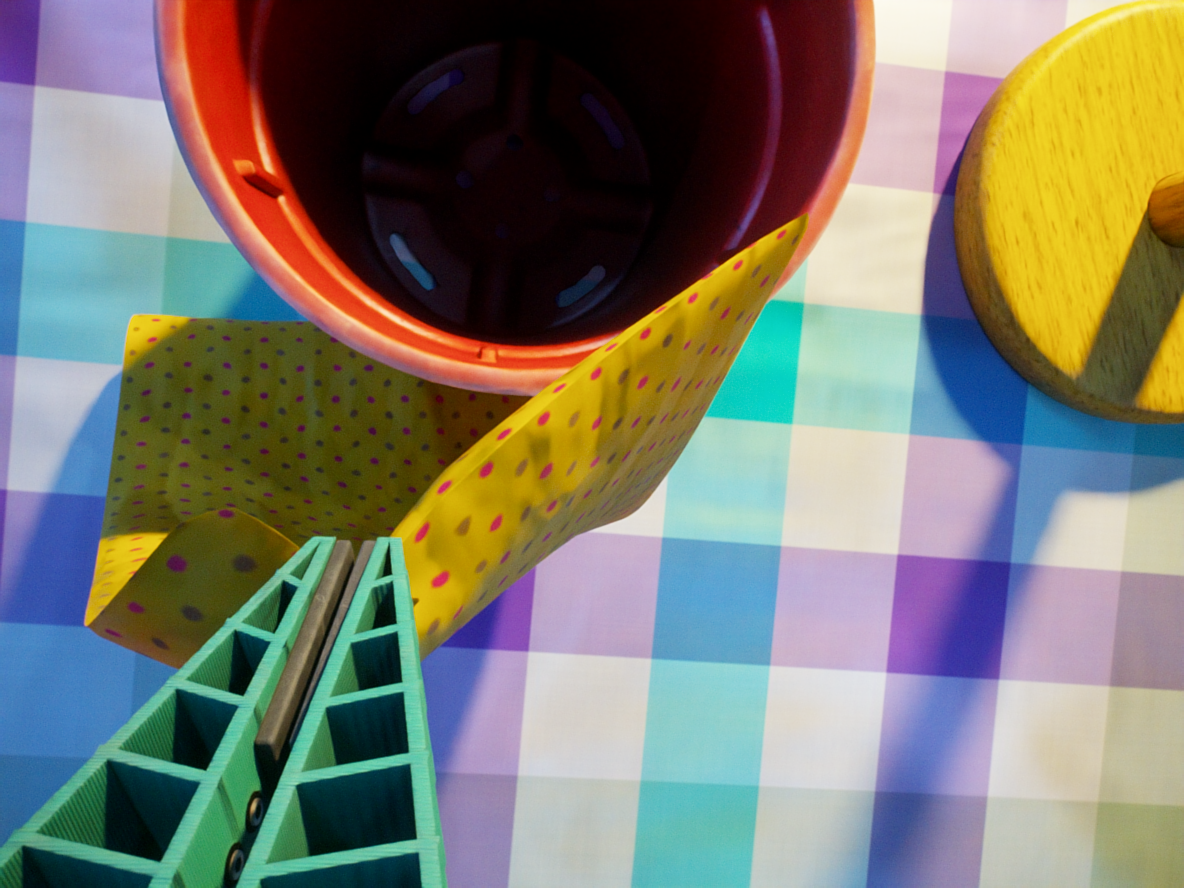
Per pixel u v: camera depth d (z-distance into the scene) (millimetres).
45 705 355
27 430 351
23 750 355
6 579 352
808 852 390
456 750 373
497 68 362
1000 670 397
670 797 383
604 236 369
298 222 244
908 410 388
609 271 370
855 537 388
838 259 383
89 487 354
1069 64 369
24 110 347
